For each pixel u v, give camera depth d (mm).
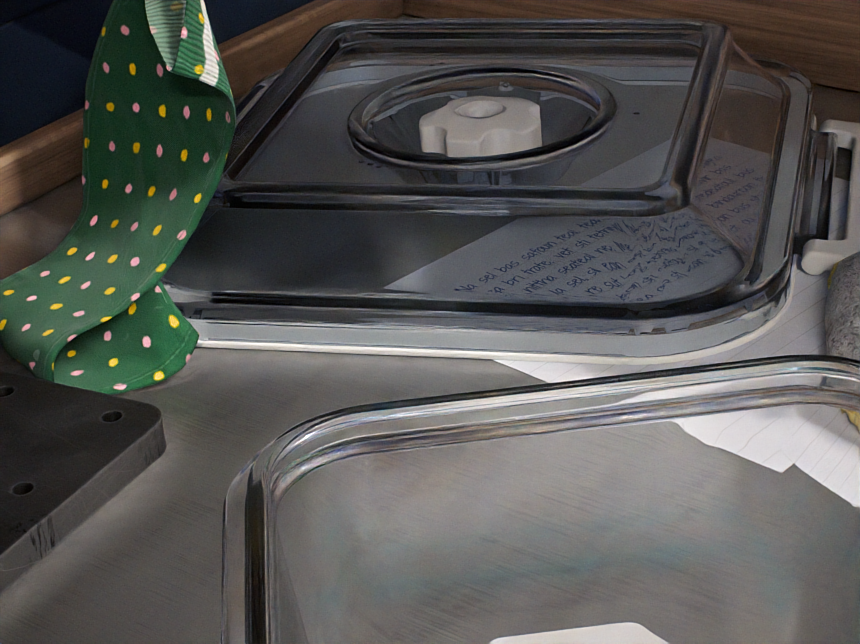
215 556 475
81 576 472
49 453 507
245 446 523
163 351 560
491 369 550
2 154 678
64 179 701
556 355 549
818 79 727
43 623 455
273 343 571
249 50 768
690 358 543
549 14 796
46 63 749
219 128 568
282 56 785
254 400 545
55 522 483
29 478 497
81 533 490
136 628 450
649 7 763
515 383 541
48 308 572
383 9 832
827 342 532
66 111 764
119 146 605
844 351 522
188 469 514
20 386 543
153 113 592
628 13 770
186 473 512
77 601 462
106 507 500
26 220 677
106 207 606
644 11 765
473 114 649
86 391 537
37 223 674
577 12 786
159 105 589
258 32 775
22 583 471
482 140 627
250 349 573
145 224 585
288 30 784
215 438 528
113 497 504
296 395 546
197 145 578
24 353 556
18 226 673
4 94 735
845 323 529
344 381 551
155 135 593
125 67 595
